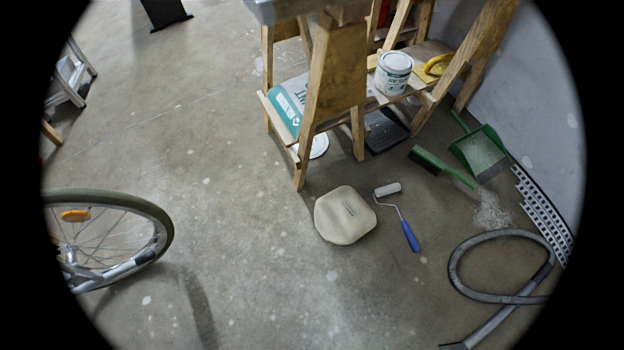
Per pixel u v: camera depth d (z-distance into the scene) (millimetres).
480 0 831
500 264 786
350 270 805
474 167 985
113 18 1829
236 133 1112
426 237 851
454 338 680
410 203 919
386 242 848
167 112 1196
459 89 1130
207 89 1270
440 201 919
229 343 697
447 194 932
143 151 1077
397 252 829
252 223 896
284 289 779
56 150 1104
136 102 1247
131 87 1315
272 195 951
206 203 940
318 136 1087
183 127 1141
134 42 1570
